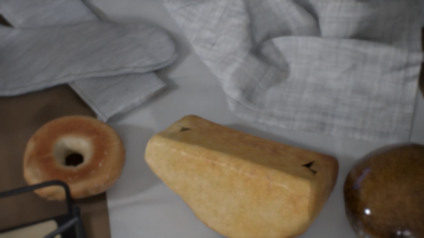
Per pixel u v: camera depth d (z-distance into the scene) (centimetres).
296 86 116.5
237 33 116.8
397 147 105.0
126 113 114.9
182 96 116.1
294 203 100.4
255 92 115.5
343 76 116.6
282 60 118.3
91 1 125.0
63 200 107.1
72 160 111.4
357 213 102.3
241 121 113.9
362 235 103.4
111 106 114.3
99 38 119.1
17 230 104.3
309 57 116.7
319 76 116.9
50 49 118.4
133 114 114.8
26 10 123.2
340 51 115.6
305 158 105.4
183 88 116.8
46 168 107.3
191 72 118.2
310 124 113.1
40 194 106.9
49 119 114.7
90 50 118.0
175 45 119.5
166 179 103.9
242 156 102.7
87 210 107.6
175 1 122.6
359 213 102.1
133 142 112.5
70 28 120.2
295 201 100.3
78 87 116.2
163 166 103.4
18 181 109.9
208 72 118.1
